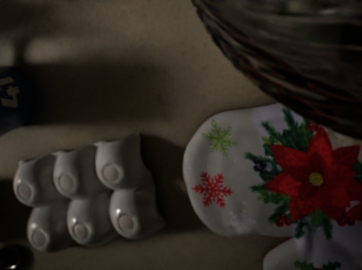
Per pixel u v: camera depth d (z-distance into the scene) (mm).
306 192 360
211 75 405
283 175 365
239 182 381
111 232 427
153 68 422
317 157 358
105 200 433
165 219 426
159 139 425
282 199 369
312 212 361
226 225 390
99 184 430
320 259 365
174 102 418
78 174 416
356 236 356
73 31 444
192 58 409
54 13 449
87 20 439
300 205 362
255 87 394
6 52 470
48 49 455
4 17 468
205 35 404
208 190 394
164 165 426
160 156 426
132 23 425
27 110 446
